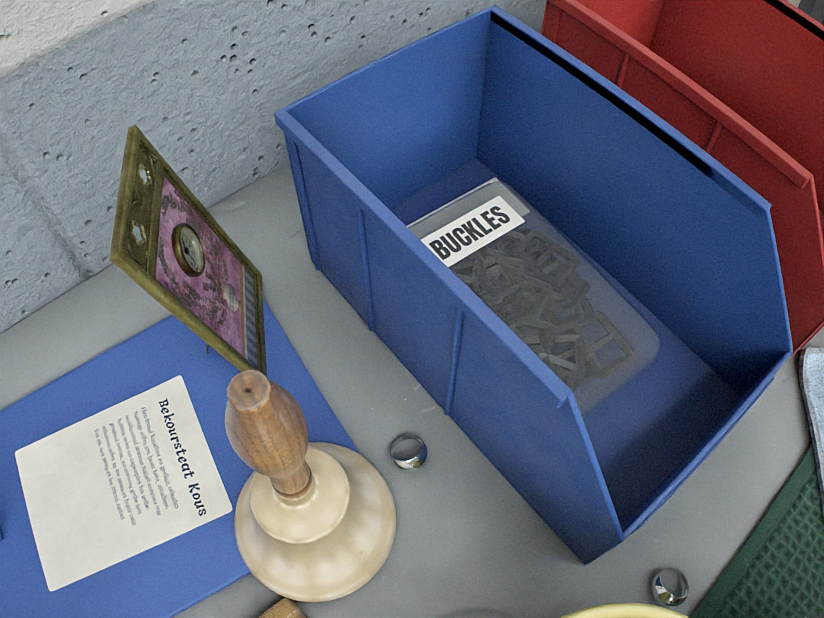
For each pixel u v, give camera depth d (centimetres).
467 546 31.3
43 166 32.3
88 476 32.4
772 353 30.8
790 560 29.8
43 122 30.5
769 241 27.3
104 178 35.8
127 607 29.0
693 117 32.1
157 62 32.6
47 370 36.3
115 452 33.2
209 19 32.8
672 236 32.7
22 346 37.2
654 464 32.9
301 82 40.6
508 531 31.6
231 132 39.8
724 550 30.6
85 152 33.6
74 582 29.5
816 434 33.0
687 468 26.8
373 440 34.2
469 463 33.5
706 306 33.3
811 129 39.4
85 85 30.7
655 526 31.5
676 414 34.4
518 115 37.7
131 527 31.1
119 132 34.2
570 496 27.0
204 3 31.9
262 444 18.9
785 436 33.8
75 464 32.8
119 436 33.7
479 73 37.6
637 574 30.3
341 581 29.0
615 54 34.3
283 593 29.2
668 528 31.4
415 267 26.9
